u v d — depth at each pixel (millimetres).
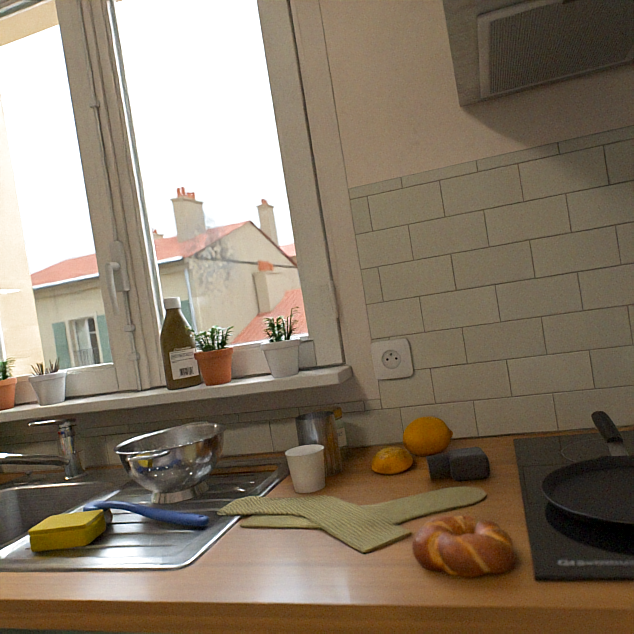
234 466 1172
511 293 1074
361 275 1163
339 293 1184
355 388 1180
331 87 1160
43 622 679
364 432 1179
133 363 1307
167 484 973
